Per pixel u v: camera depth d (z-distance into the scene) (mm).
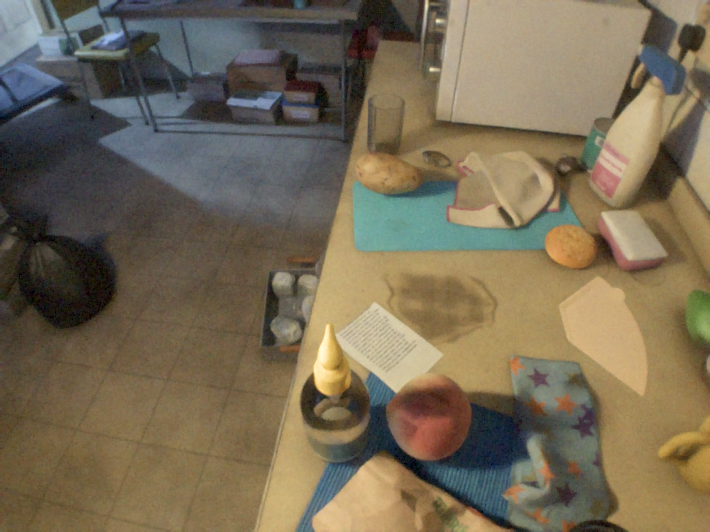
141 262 1875
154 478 1249
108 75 3036
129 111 2870
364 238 656
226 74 2982
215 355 1554
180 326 1641
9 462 1256
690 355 513
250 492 1230
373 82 1054
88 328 1627
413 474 401
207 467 1278
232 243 1959
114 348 1567
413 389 410
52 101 3026
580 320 553
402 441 397
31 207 2149
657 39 802
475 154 783
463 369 506
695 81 680
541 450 405
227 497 1218
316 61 3001
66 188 2260
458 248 642
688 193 675
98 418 1375
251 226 2040
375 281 602
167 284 1787
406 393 407
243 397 1442
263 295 1750
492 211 673
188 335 1613
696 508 386
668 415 459
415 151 833
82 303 1561
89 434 1336
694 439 359
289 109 2670
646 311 564
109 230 2021
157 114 2829
